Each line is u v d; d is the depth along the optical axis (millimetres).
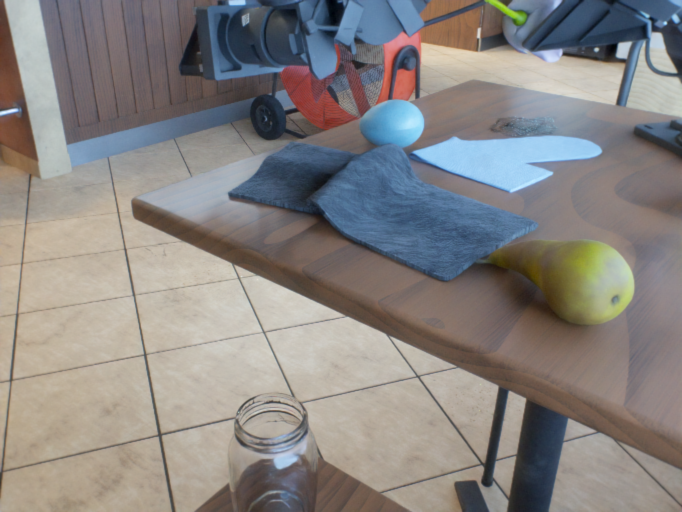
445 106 1024
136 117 2995
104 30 2766
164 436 1456
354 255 598
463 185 746
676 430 409
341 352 1730
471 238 611
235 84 3372
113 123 2919
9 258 2143
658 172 790
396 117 810
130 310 1889
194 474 1362
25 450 1416
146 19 2893
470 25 5032
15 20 2457
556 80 4328
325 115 3131
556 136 894
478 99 1062
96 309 1892
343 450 1426
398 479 1358
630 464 1406
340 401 1564
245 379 1629
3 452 1414
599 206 701
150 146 3099
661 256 605
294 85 3049
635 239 634
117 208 2497
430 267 572
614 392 438
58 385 1601
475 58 4872
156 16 2924
